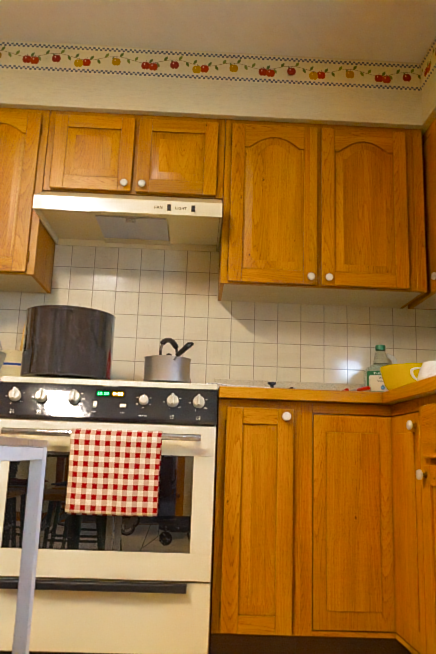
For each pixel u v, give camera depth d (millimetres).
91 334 2236
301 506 2121
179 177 2633
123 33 2647
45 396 2095
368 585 2073
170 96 2690
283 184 2640
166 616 1978
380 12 2470
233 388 2152
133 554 2001
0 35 2688
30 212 2569
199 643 1966
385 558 2098
